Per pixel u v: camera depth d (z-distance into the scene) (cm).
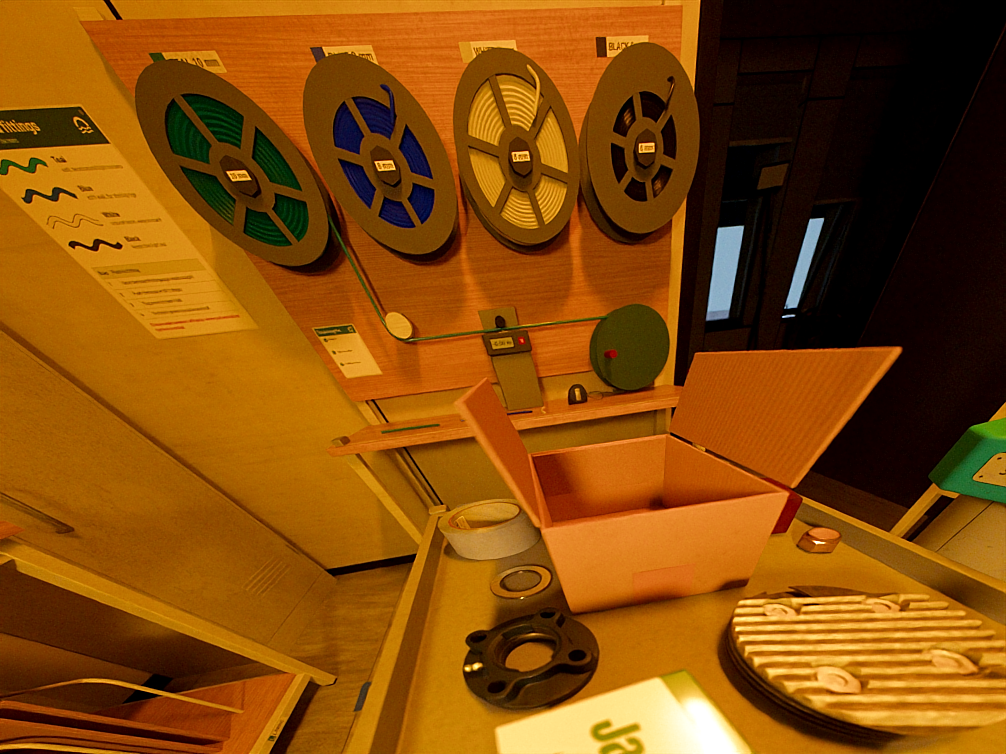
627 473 36.3
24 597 87.1
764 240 295.1
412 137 70.2
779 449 19.6
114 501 96.1
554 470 34.4
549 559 34.1
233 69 66.1
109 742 69.2
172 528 108.6
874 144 277.0
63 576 62.7
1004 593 21.0
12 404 82.8
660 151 78.3
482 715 19.9
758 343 379.0
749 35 219.8
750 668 18.6
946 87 239.0
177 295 90.5
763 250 300.4
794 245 314.7
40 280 83.9
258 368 106.5
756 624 20.1
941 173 102.3
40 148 70.2
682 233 102.0
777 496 19.3
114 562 91.4
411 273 93.9
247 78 67.1
